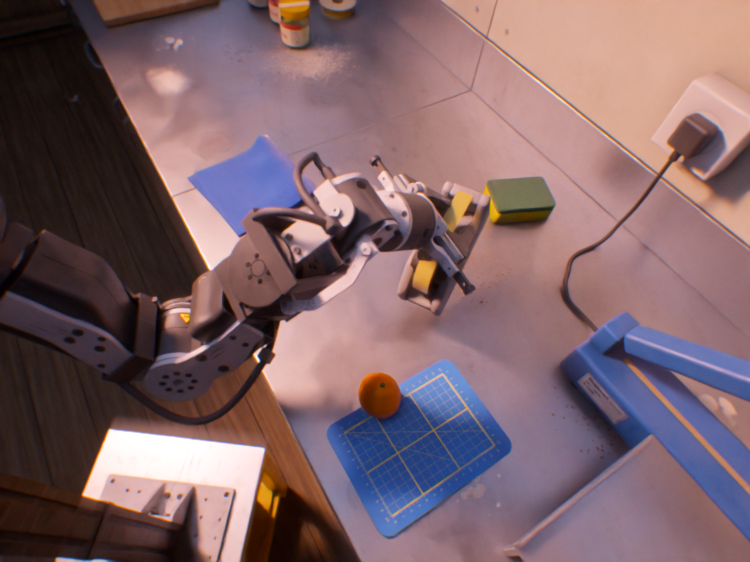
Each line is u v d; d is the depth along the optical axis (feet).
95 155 6.418
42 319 1.108
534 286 2.101
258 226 1.167
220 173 2.324
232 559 2.634
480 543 1.529
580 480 1.656
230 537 2.692
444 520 1.559
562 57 2.235
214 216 2.205
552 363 1.898
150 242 5.681
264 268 1.188
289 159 2.383
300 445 1.665
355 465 1.625
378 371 1.833
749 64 1.613
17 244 1.056
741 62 1.630
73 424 4.469
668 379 1.668
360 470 1.618
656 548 1.371
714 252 1.989
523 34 2.373
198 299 1.312
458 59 2.850
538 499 1.613
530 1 2.255
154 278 5.408
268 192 2.276
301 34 2.895
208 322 1.240
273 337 1.357
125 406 4.592
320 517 4.168
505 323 1.987
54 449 4.337
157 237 5.729
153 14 3.064
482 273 2.119
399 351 1.885
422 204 1.384
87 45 3.561
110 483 2.777
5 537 1.330
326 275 1.251
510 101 2.629
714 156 1.712
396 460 1.643
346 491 1.589
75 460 4.297
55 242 1.159
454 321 1.977
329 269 1.368
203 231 2.153
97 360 1.243
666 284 2.153
